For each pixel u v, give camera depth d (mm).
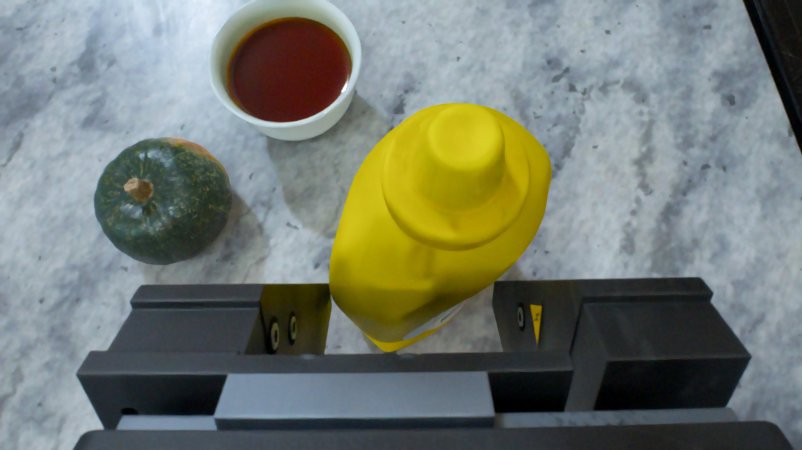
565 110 329
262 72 290
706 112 329
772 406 282
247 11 286
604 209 312
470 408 73
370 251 155
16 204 313
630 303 96
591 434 69
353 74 274
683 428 69
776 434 68
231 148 322
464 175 116
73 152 322
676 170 319
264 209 312
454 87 334
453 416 72
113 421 85
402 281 153
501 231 134
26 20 347
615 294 95
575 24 346
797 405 282
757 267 303
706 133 326
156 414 84
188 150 276
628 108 330
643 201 314
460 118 119
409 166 135
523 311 142
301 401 74
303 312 138
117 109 330
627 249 306
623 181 317
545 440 68
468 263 147
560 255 305
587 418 77
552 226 309
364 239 156
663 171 319
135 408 84
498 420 77
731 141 324
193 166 271
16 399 283
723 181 317
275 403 74
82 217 311
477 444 68
